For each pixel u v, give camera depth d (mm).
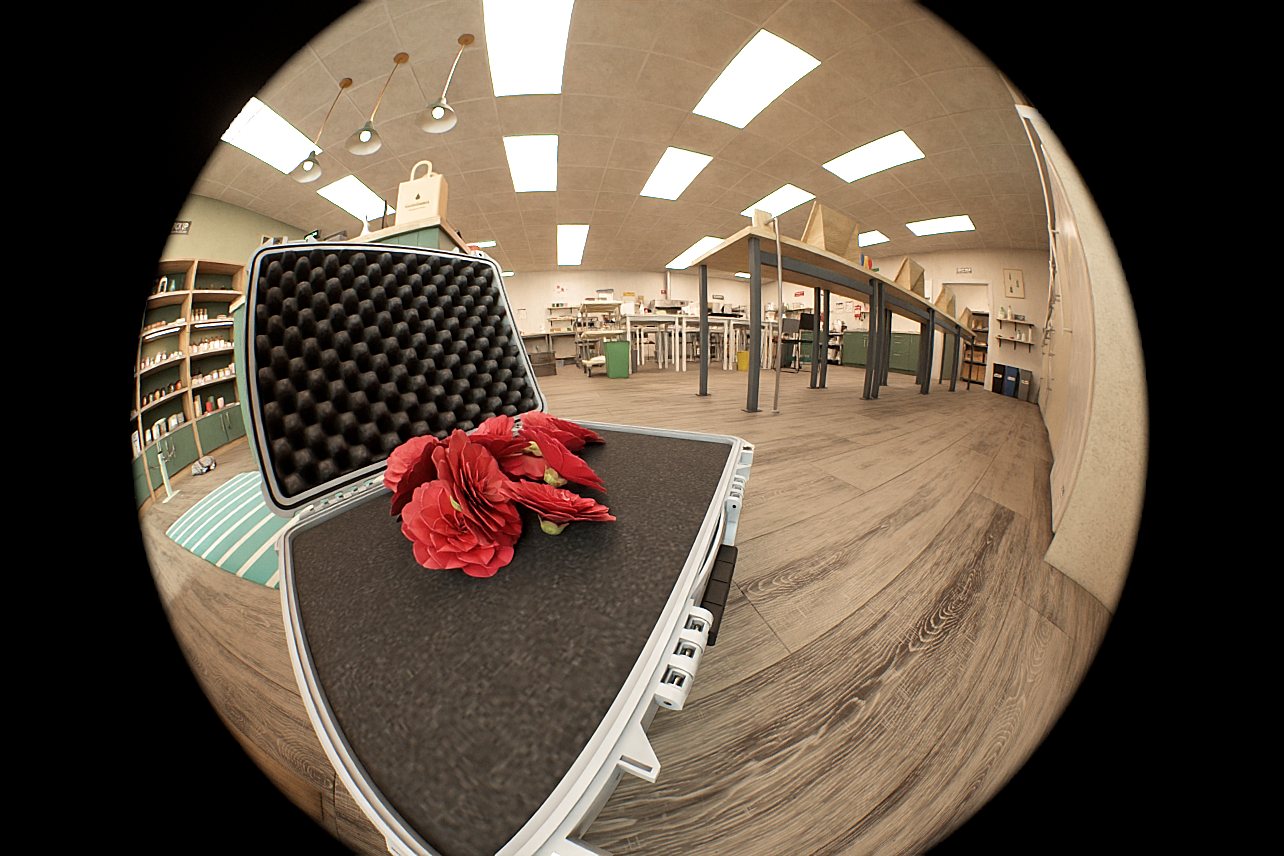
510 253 5168
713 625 163
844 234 1180
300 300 196
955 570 237
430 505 173
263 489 136
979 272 2362
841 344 5597
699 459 359
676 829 71
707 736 150
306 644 65
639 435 469
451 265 438
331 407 232
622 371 2912
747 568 350
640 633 129
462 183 2351
